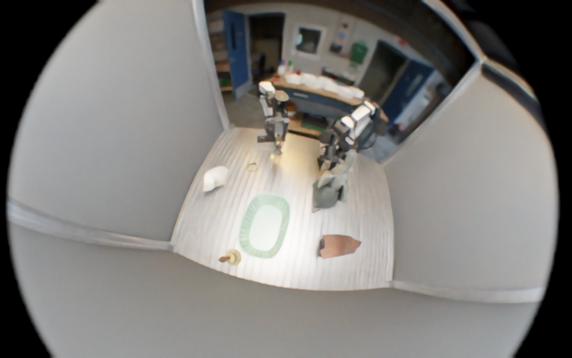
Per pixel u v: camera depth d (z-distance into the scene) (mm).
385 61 1766
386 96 1806
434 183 353
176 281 230
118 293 67
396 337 102
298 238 576
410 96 1110
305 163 719
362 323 187
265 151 743
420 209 439
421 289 286
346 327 181
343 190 469
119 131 140
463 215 184
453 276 166
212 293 257
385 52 1444
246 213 506
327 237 483
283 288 459
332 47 1171
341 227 599
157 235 401
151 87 168
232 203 600
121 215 213
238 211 585
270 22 1411
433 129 311
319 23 738
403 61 1365
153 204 367
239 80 1893
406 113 1881
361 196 678
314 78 988
